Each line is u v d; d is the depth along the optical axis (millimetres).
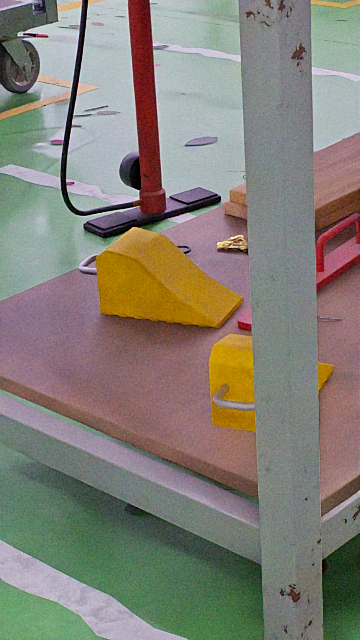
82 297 1706
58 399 1468
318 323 1599
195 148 2866
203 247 1831
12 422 1476
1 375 1527
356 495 1297
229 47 3619
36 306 1690
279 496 1217
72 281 1753
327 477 1295
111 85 3349
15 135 3023
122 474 1373
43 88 3360
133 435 1398
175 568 1522
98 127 3041
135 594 1484
